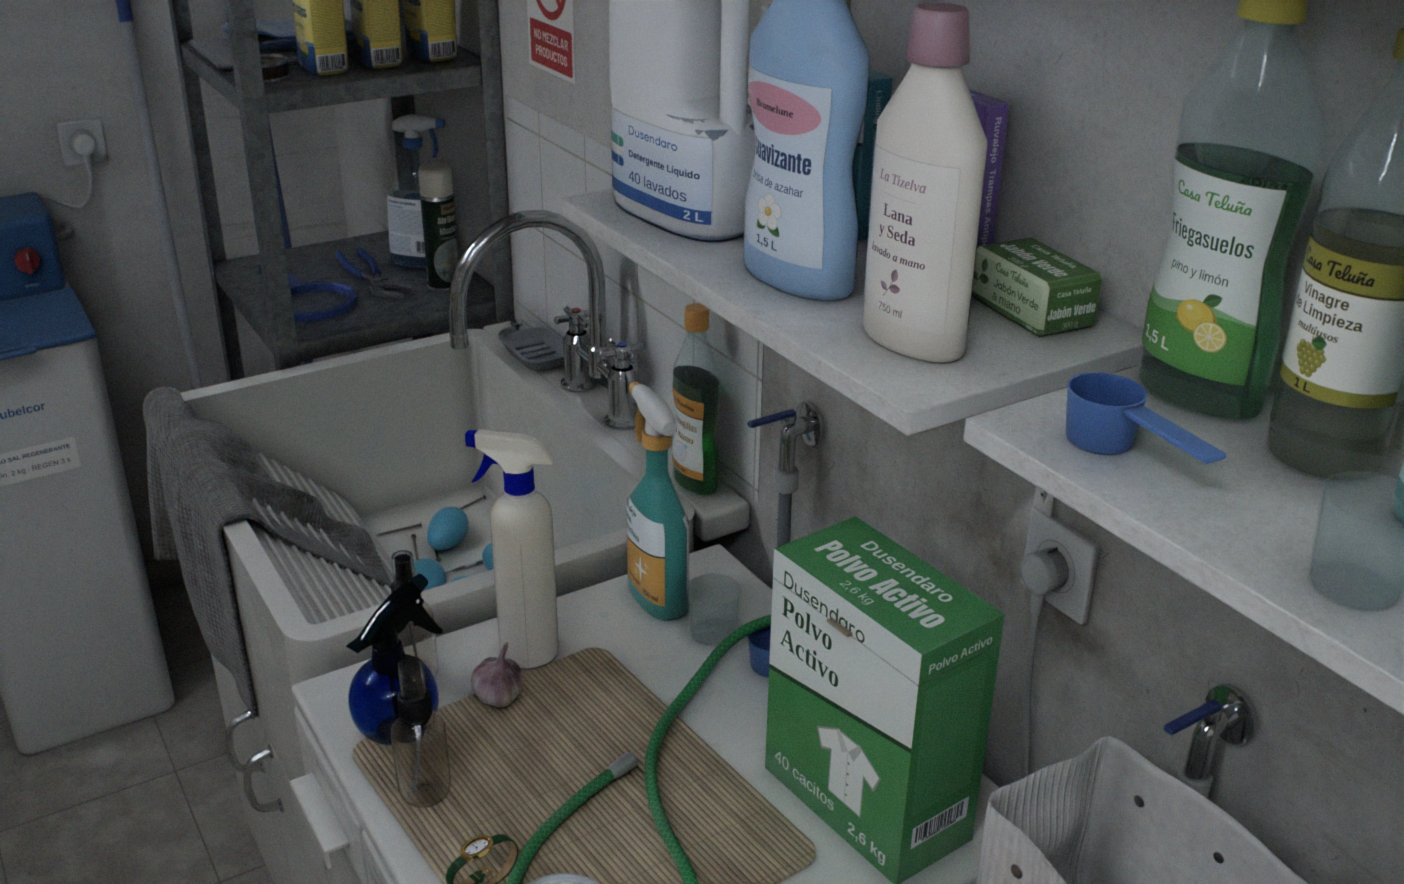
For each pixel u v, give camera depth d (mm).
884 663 1126
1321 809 1067
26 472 2347
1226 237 905
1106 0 1052
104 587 2519
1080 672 1276
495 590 1437
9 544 2382
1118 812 1151
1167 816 1105
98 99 2585
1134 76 1048
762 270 1157
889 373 1013
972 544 1368
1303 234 955
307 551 1734
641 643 1509
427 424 2183
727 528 1720
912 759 1136
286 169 2853
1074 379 924
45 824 2417
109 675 2598
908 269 1004
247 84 1861
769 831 1254
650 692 1428
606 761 1332
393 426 2150
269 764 1889
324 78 1961
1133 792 1131
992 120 1118
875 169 1010
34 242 2437
